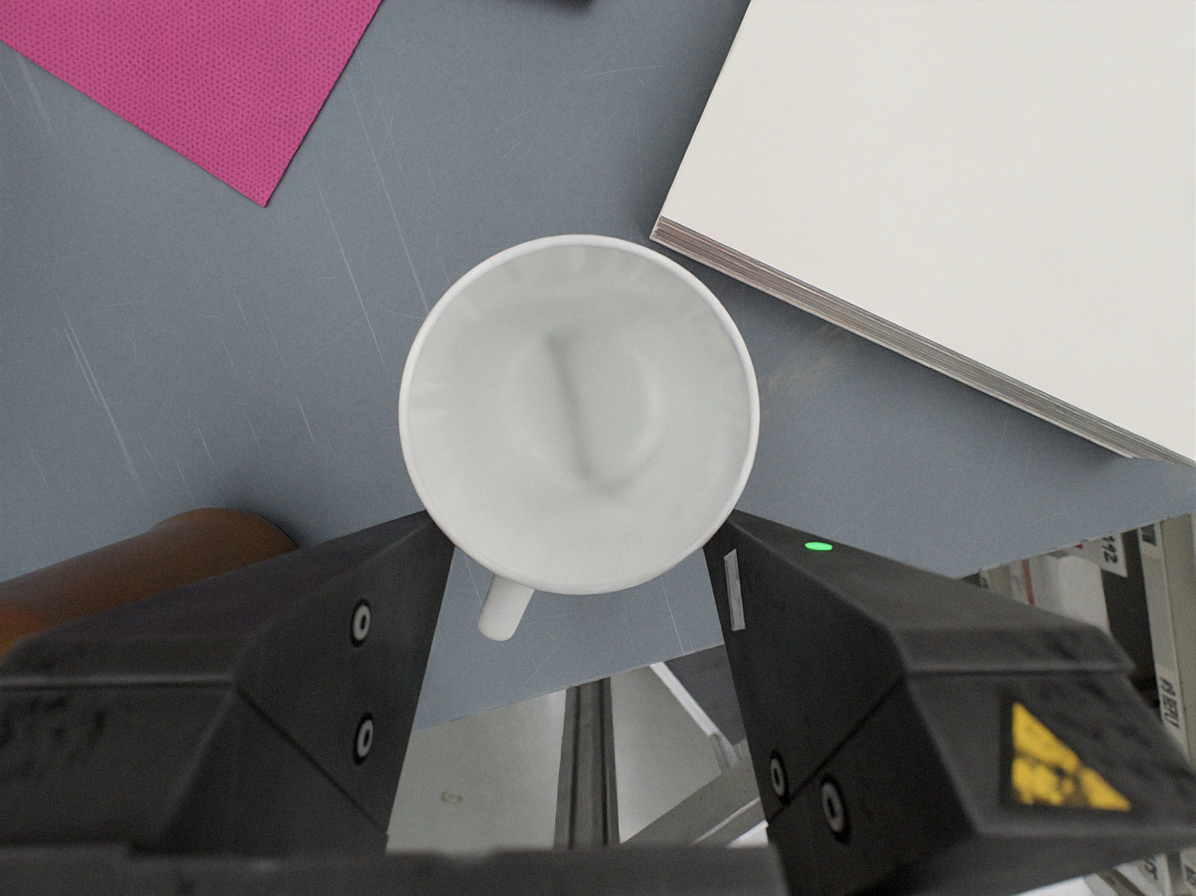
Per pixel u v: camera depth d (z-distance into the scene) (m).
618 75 0.193
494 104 0.194
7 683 0.053
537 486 0.196
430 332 0.116
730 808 0.333
